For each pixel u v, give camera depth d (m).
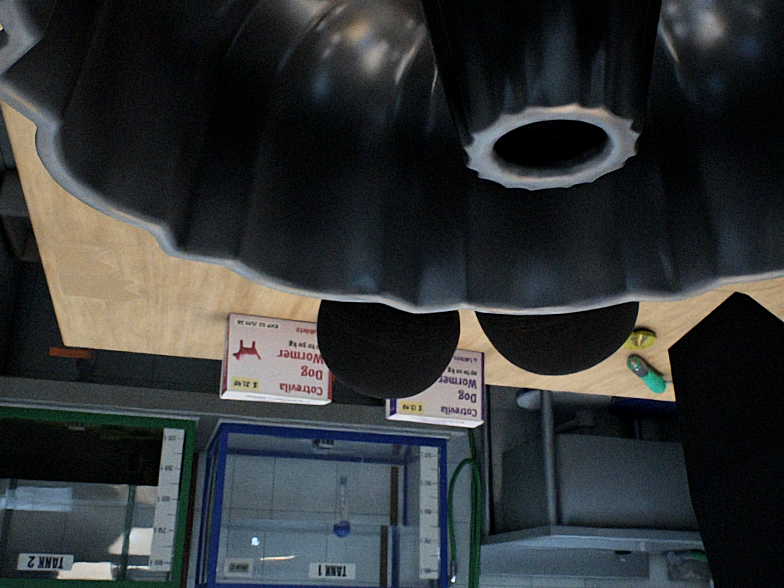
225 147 0.286
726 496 0.075
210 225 0.279
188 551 2.536
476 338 0.688
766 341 0.074
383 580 2.561
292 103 0.310
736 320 0.078
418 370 0.484
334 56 0.313
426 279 0.327
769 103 0.295
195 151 0.277
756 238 0.292
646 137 0.324
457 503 2.866
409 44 0.310
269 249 0.298
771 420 0.071
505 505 2.755
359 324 0.476
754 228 0.293
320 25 0.297
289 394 0.630
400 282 0.321
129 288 0.592
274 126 0.301
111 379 2.685
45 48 0.194
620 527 2.453
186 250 0.274
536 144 0.235
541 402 2.501
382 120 0.324
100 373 2.682
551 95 0.190
